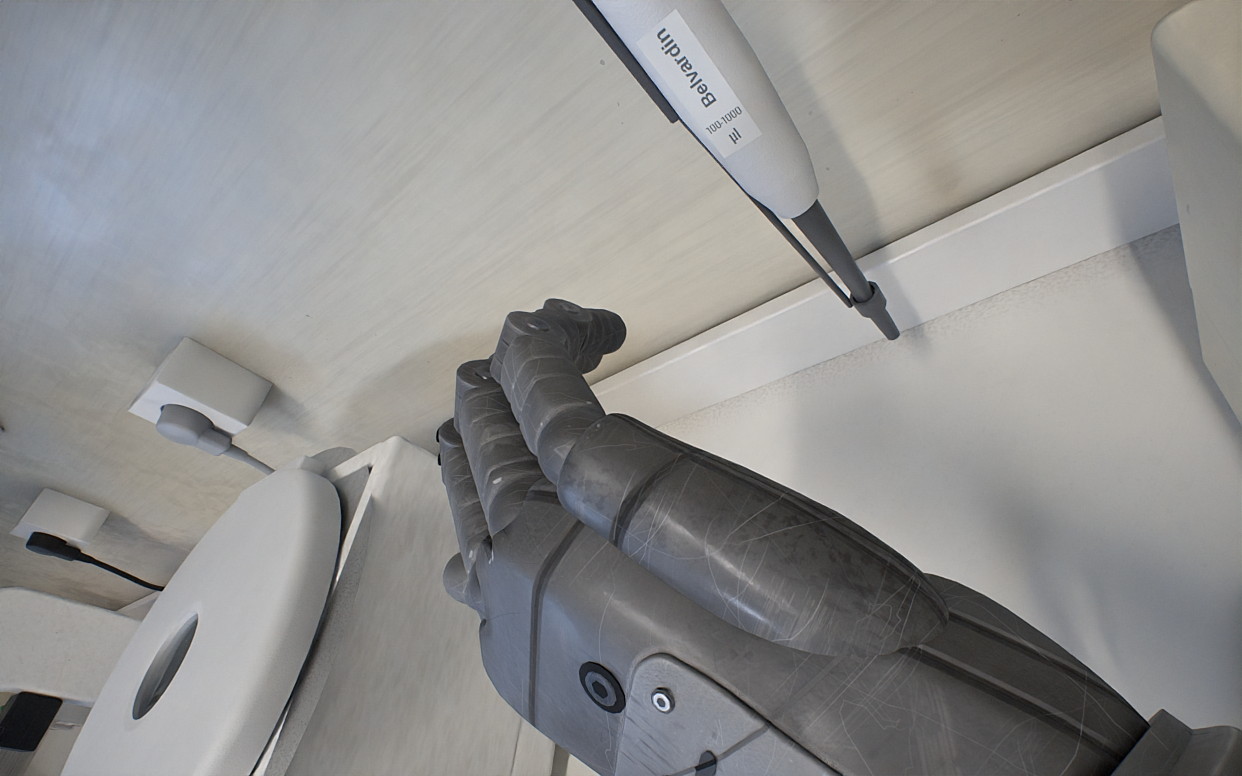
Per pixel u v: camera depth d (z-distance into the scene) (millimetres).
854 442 379
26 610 701
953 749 65
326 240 403
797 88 299
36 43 315
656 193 352
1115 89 286
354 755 296
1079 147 309
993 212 324
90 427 634
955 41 276
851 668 71
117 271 445
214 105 334
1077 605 265
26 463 716
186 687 313
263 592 314
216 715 276
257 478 692
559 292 421
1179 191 200
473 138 335
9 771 1526
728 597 76
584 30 287
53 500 769
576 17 282
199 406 495
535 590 89
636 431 87
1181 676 233
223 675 293
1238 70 146
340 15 291
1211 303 216
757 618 75
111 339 510
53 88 335
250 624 304
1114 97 289
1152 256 319
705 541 77
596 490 83
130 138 355
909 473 345
